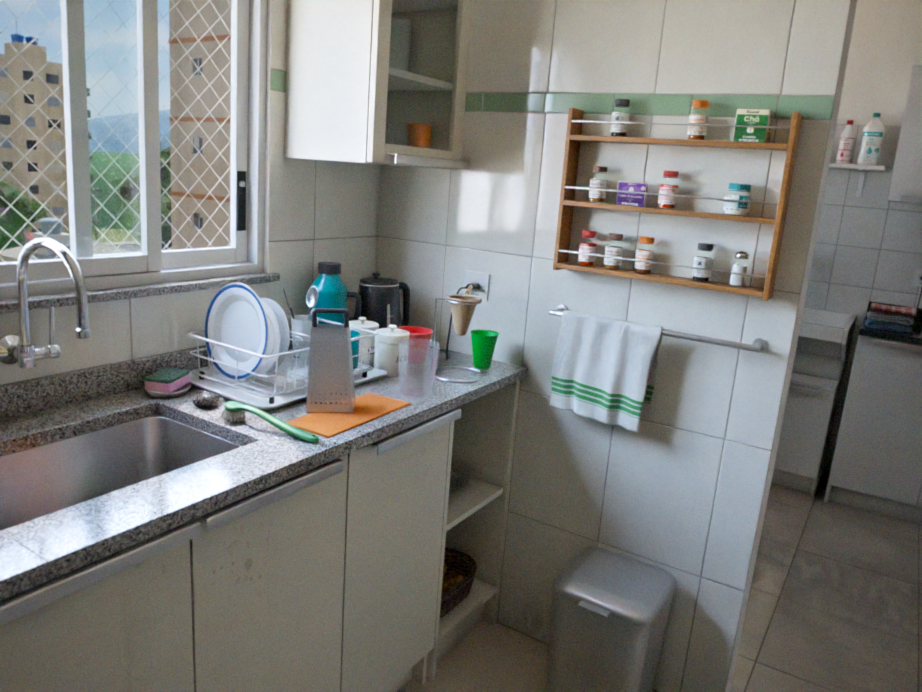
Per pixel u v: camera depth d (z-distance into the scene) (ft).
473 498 7.028
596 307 6.521
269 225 6.437
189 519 3.774
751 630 7.860
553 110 6.442
